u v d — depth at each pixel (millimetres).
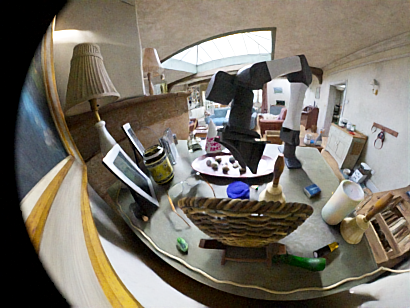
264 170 401
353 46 828
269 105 6623
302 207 80
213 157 490
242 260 139
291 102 369
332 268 95
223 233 81
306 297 61
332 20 507
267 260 138
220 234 80
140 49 249
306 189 297
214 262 136
